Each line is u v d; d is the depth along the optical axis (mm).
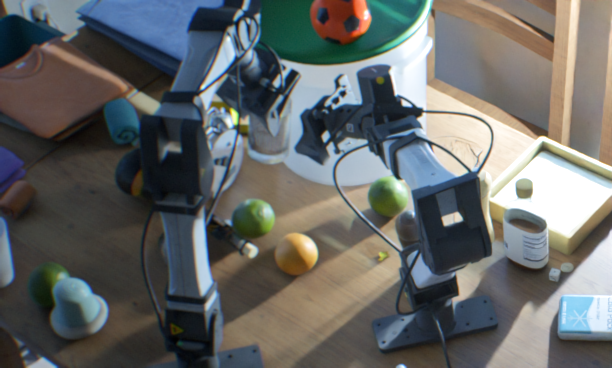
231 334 2610
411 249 2515
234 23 2417
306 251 2665
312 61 2628
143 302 2658
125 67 3105
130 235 2771
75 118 2932
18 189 2793
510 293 2682
